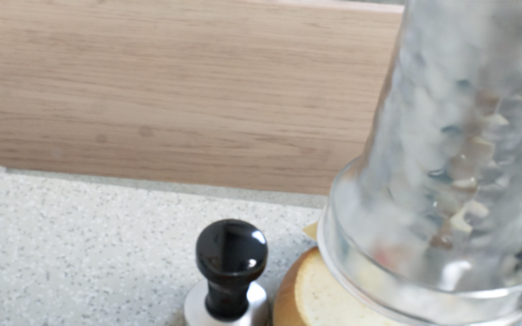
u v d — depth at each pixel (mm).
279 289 868
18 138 1104
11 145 1109
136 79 1059
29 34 1036
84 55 1046
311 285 857
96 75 1058
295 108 1070
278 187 1125
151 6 1014
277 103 1068
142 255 926
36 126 1095
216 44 1034
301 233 948
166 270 920
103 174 1125
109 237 935
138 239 935
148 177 1125
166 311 898
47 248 925
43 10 1020
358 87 1054
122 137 1098
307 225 953
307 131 1085
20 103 1080
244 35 1027
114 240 933
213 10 1013
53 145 1107
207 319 876
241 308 873
